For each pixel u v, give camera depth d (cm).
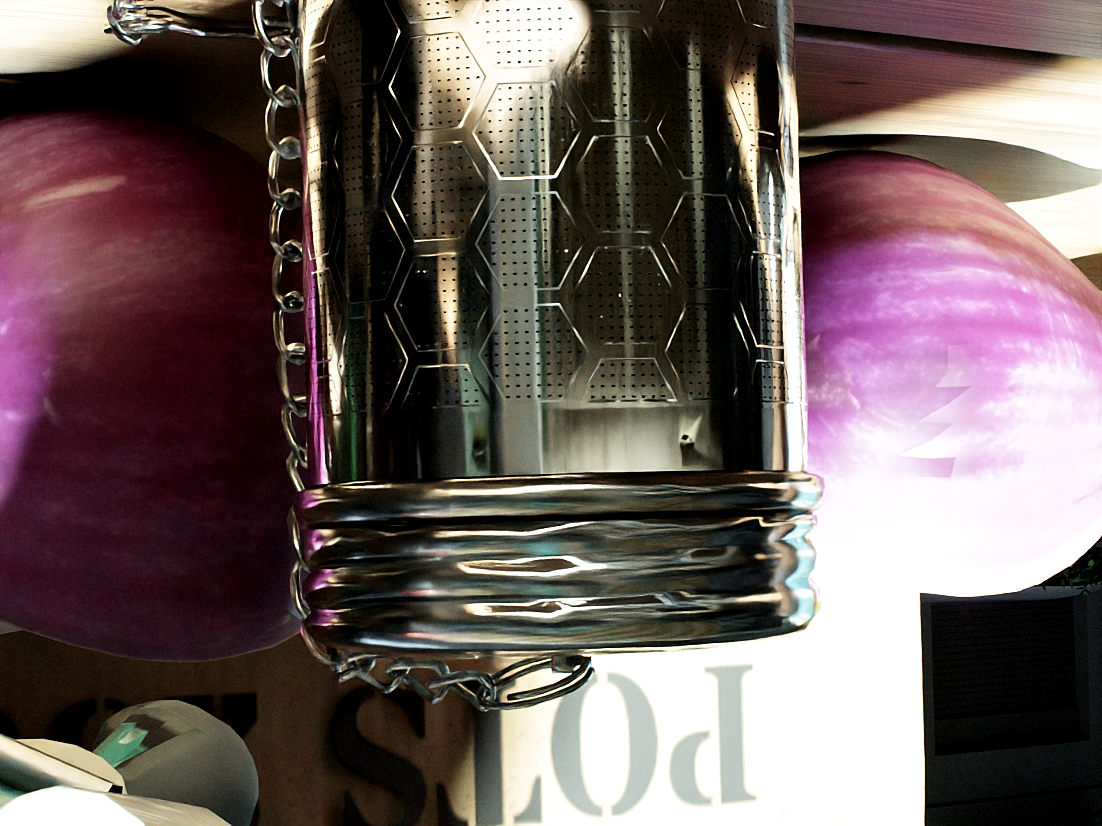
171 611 28.0
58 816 11.6
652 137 21.2
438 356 21.2
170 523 27.8
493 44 21.2
